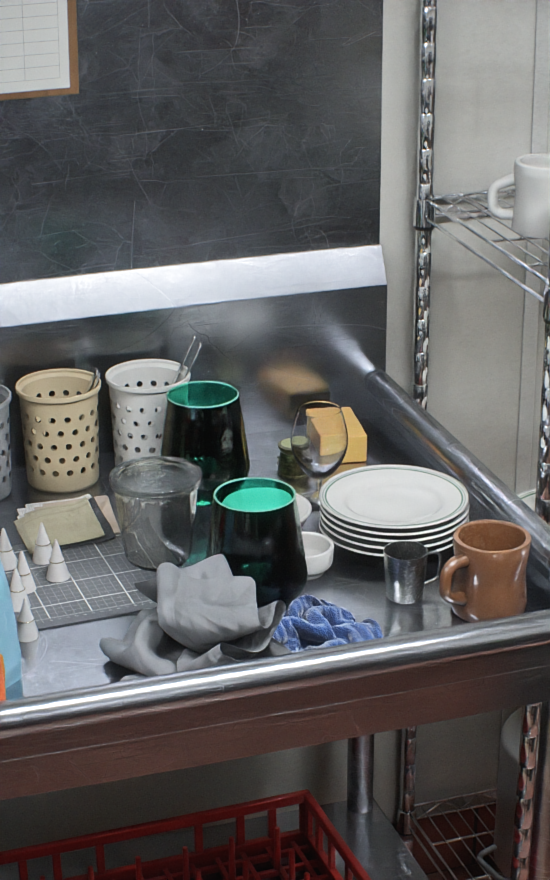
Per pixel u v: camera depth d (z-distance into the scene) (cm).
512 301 268.4
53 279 242.7
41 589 215.8
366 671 189.4
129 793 281.9
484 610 208.0
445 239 260.5
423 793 301.5
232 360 253.8
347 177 251.3
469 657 193.6
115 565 221.6
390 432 260.1
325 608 205.3
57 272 243.0
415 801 301.6
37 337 242.7
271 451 253.7
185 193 244.4
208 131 241.8
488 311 267.8
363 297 256.5
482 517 235.0
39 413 235.8
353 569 221.6
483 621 194.4
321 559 217.3
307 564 216.8
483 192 257.5
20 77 228.2
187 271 248.3
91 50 231.7
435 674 196.3
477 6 247.1
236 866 270.5
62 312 242.9
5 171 234.7
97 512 232.0
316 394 260.4
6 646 193.0
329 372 259.6
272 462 250.3
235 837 279.0
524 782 248.4
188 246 247.8
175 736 188.5
